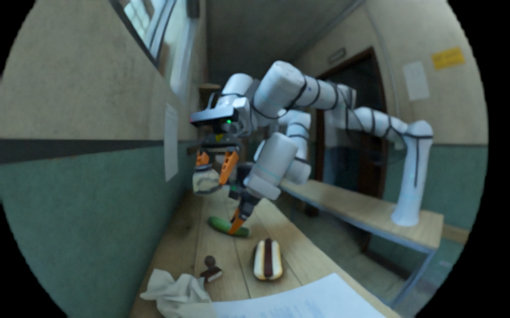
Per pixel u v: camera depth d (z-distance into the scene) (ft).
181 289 0.597
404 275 1.107
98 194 0.504
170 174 1.940
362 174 7.407
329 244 4.148
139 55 0.872
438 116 1.318
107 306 0.192
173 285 0.564
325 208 2.312
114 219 0.598
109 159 0.640
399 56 2.185
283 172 1.480
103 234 0.459
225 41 6.969
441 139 1.256
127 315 0.267
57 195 0.234
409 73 2.011
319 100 1.513
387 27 2.206
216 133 1.289
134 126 0.962
